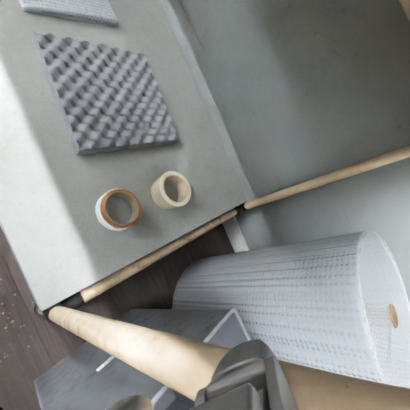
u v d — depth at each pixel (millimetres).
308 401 77
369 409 65
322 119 702
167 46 867
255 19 736
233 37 800
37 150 492
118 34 726
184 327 440
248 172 927
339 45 620
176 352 134
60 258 467
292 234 884
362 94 621
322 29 633
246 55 790
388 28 549
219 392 68
